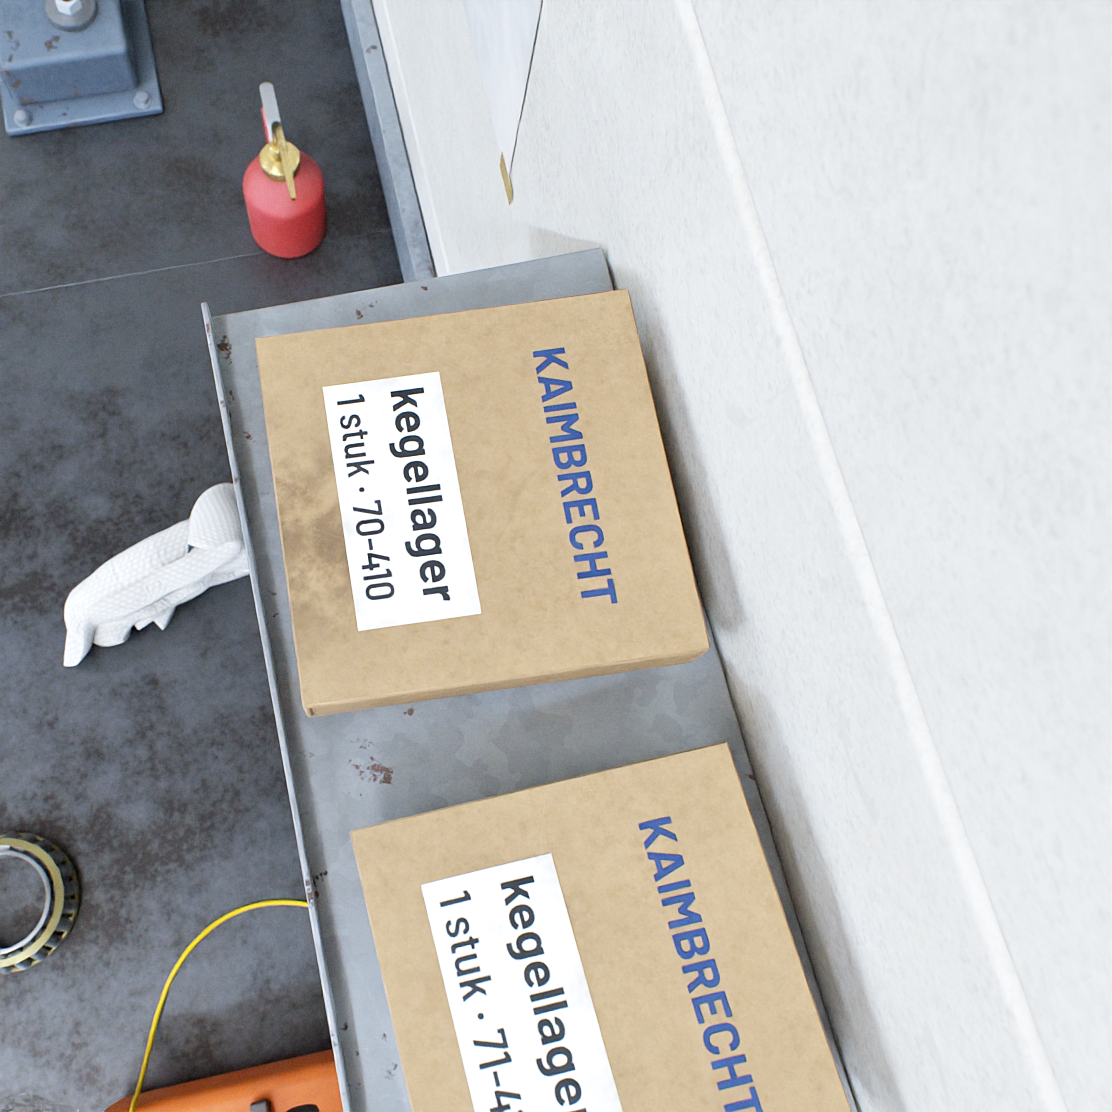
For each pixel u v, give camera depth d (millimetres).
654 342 527
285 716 506
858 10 315
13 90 1250
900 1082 425
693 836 436
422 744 503
